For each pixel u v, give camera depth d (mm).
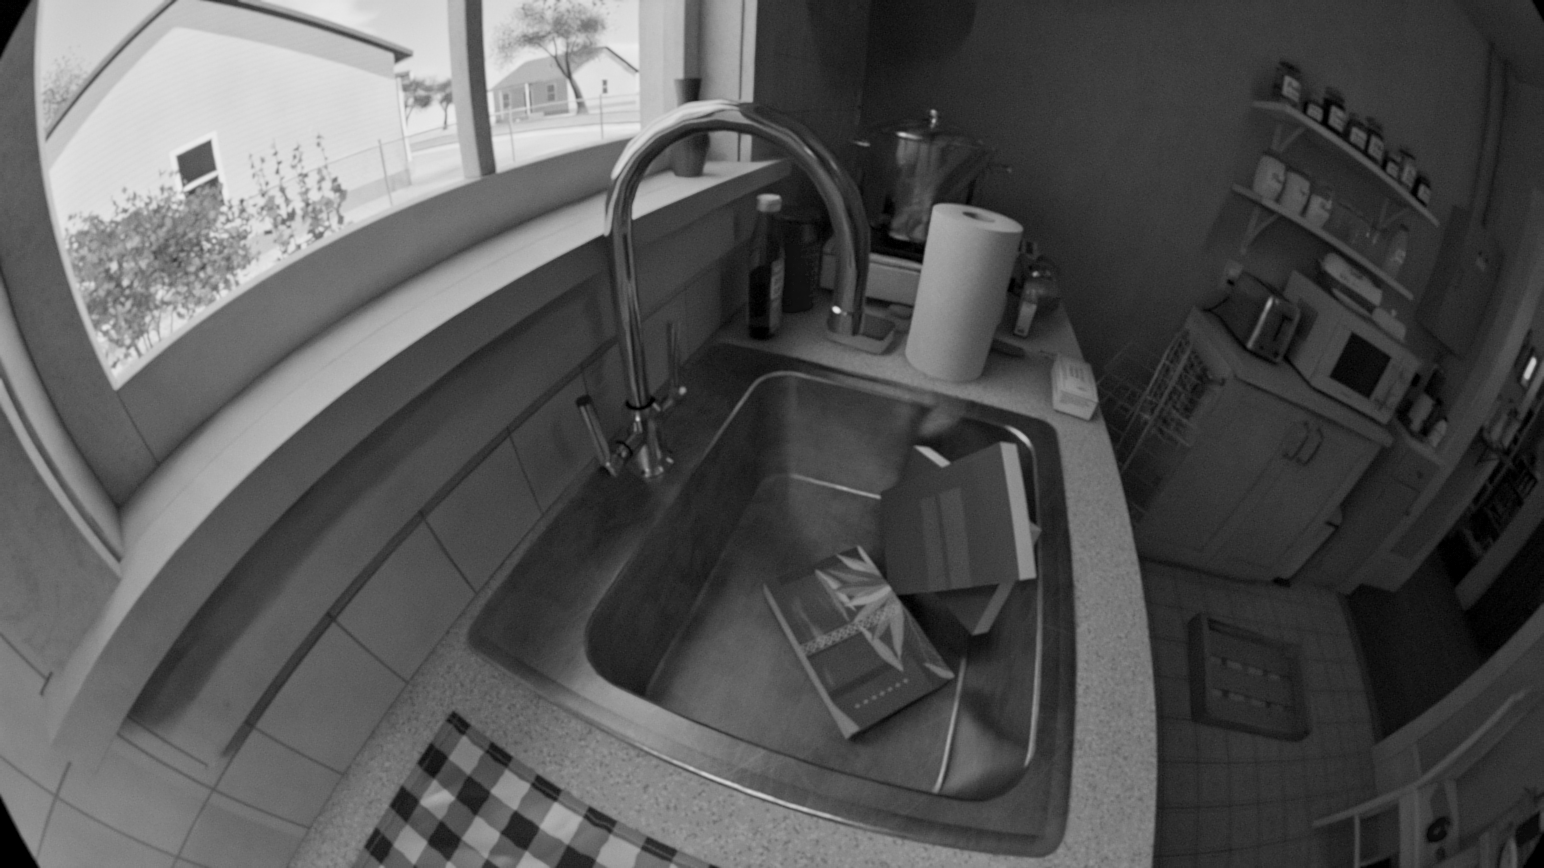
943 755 437
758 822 256
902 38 1103
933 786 409
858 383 656
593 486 484
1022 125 1145
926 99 1200
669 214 458
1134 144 1034
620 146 506
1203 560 1313
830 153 268
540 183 412
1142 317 1331
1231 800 734
